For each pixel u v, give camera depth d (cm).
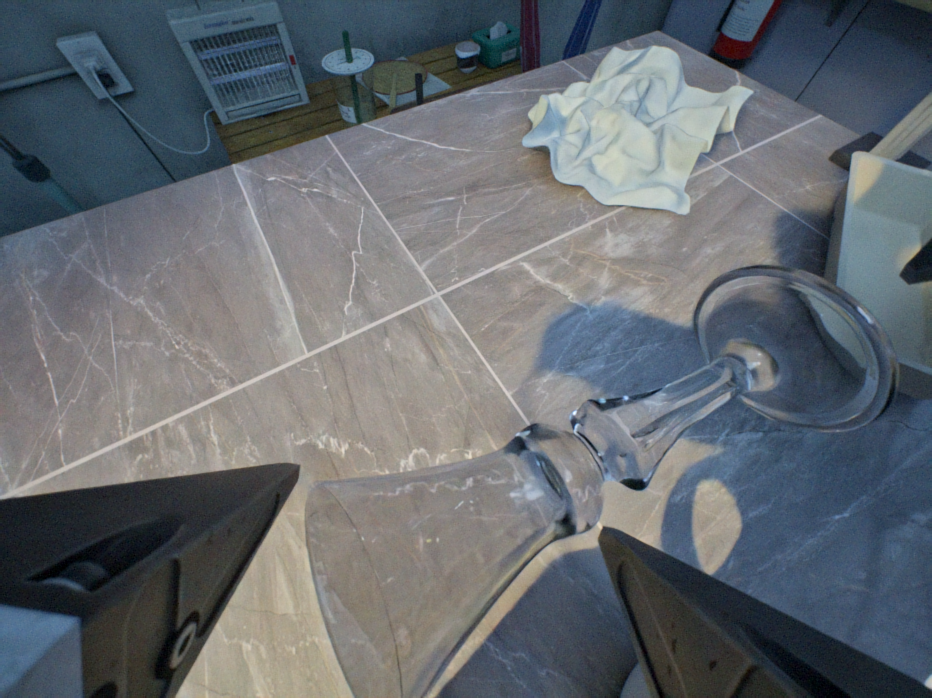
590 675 18.1
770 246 32.2
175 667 5.8
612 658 18.4
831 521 21.4
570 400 25.1
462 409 24.8
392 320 28.4
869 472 22.8
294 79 105.8
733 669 6.0
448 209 34.6
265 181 36.6
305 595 19.7
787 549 20.7
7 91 89.9
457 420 24.5
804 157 38.4
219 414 24.7
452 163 38.0
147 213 34.4
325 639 18.8
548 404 25.0
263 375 26.1
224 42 96.6
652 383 25.8
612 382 25.8
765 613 7.4
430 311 28.8
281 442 23.8
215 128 105.2
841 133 40.5
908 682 6.1
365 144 39.7
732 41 142.3
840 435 23.9
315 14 108.5
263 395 25.4
